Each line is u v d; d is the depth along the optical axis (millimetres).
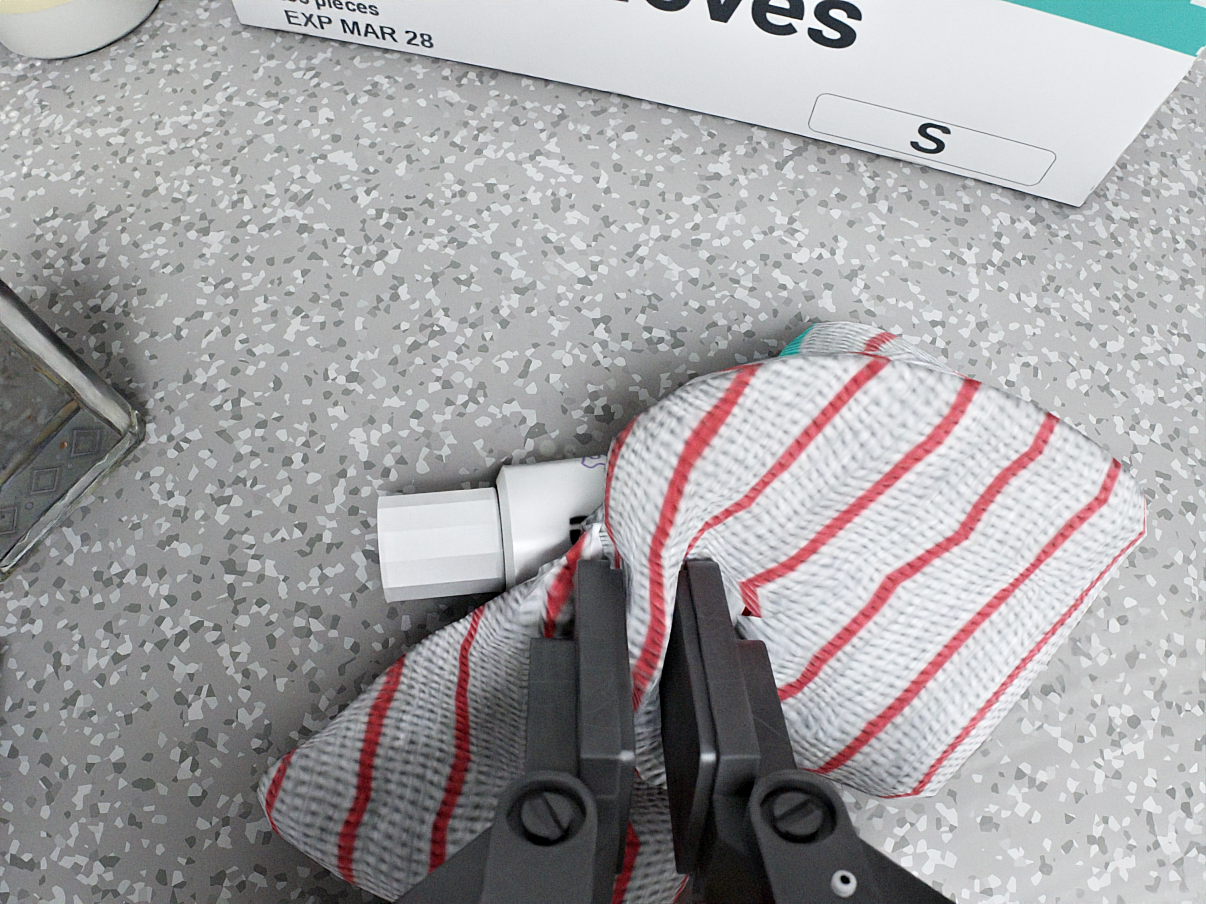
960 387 123
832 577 134
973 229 217
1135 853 162
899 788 144
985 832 163
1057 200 220
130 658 171
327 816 138
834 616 135
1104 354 205
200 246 209
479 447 191
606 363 199
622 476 132
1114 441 196
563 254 210
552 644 131
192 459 188
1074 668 176
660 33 206
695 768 111
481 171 219
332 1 221
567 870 94
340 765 141
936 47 189
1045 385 201
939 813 165
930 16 182
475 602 178
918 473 128
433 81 230
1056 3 170
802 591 135
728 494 130
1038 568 135
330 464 188
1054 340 206
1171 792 167
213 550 180
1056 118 197
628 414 195
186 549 180
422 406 194
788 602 136
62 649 171
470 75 232
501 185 218
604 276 208
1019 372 202
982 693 141
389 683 151
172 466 187
